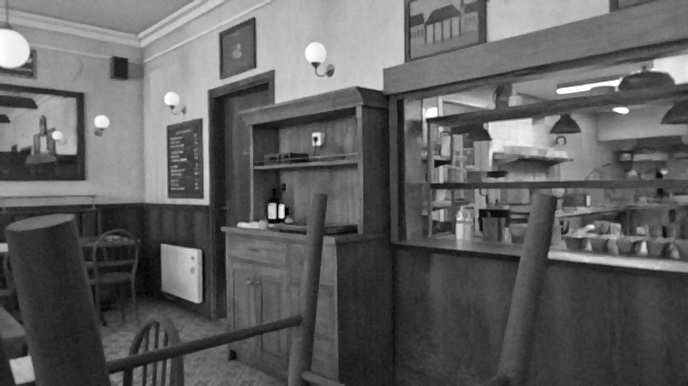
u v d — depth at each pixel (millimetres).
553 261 2086
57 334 177
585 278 2155
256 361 3273
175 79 5076
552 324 2263
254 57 3973
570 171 6921
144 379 1353
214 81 4492
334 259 2625
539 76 2374
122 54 5535
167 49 5164
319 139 3299
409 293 2871
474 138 2824
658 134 7033
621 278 2050
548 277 2274
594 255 2160
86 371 185
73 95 5149
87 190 5276
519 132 5864
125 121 5555
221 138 4572
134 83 5627
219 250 4552
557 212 5288
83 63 5254
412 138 2923
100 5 4693
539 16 2288
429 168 2981
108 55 5431
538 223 462
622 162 8492
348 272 2676
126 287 5539
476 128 2857
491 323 2489
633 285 2018
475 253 2359
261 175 3614
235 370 3261
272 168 3447
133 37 5543
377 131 2845
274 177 3695
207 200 4617
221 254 4567
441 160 4478
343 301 2649
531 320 451
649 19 1853
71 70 5173
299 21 3582
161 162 5353
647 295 1982
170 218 5206
